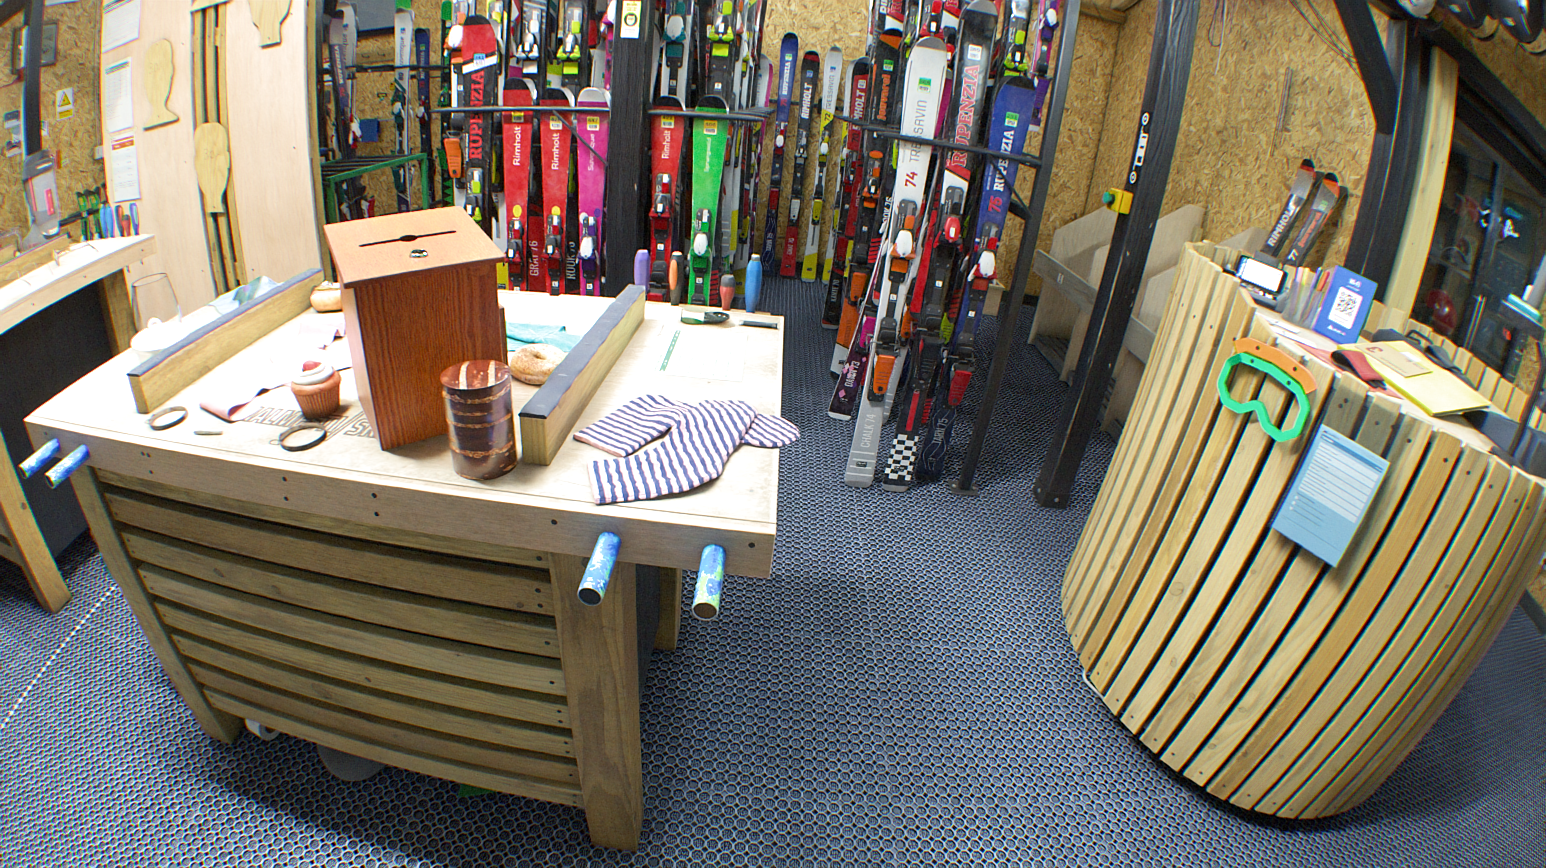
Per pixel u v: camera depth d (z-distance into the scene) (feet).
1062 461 7.333
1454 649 2.583
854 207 10.806
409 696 3.230
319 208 6.368
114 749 3.320
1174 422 4.162
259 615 2.947
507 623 2.764
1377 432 2.664
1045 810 4.126
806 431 8.831
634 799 3.433
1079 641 5.156
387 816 3.621
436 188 15.196
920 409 7.179
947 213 6.128
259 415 2.603
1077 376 6.998
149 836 2.864
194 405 2.621
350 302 2.281
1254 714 3.545
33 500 3.988
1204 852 3.672
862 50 13.190
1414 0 3.336
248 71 5.366
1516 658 4.929
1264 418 3.266
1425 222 5.261
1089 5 11.872
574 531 2.315
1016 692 5.131
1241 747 3.683
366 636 2.916
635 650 3.061
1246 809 3.960
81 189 8.719
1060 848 3.831
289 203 6.159
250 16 5.042
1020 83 5.404
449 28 12.553
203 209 6.214
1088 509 7.697
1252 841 3.675
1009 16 5.721
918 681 5.186
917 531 7.062
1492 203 5.128
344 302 2.470
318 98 9.229
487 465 2.337
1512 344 6.063
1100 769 4.415
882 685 5.149
